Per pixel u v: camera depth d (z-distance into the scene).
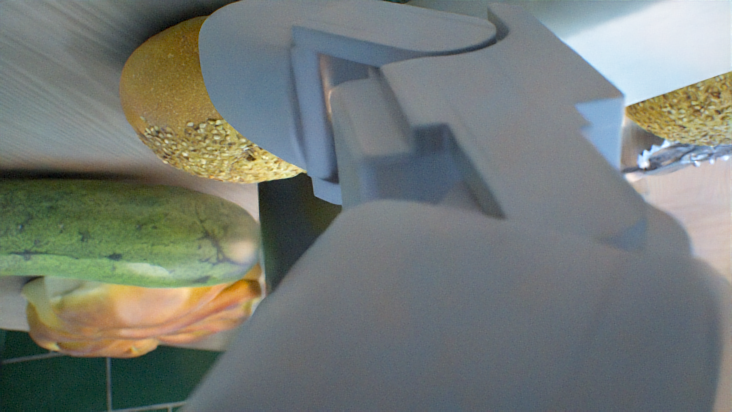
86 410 1.365
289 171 0.273
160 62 0.236
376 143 0.092
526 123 0.084
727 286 0.060
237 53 0.130
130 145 0.341
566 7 0.197
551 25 0.200
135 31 0.249
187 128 0.243
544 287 0.057
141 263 0.363
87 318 0.502
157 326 0.533
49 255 0.348
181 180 0.393
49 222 0.346
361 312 0.057
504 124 0.085
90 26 0.243
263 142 0.134
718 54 0.220
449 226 0.064
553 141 0.080
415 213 0.066
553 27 0.200
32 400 1.396
